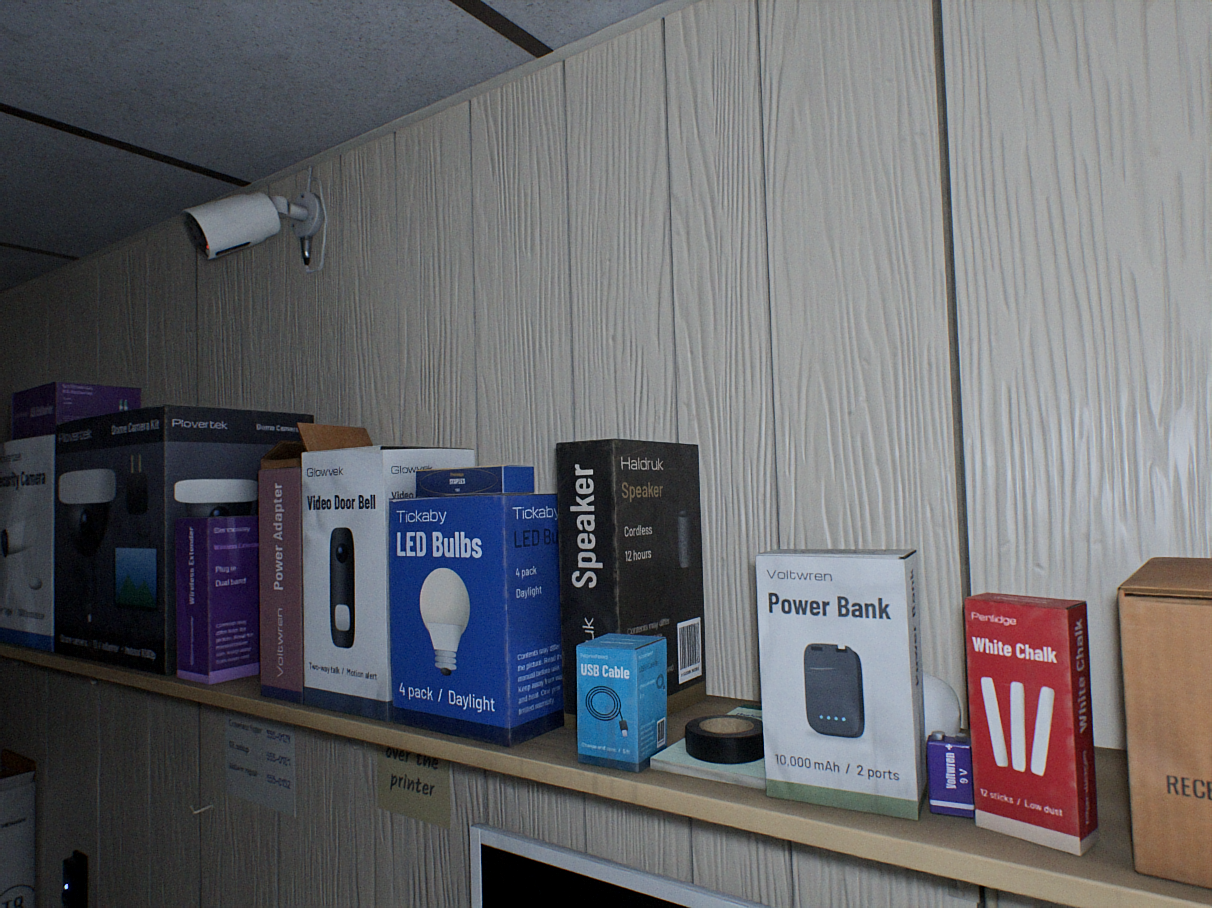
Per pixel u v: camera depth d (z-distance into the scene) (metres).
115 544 1.056
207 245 1.093
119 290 1.564
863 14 0.734
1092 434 0.624
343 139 1.131
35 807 1.738
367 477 0.766
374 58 0.926
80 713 1.623
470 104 1.024
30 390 1.251
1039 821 0.451
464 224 1.024
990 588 0.663
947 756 0.494
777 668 0.532
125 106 1.020
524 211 0.966
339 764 1.146
